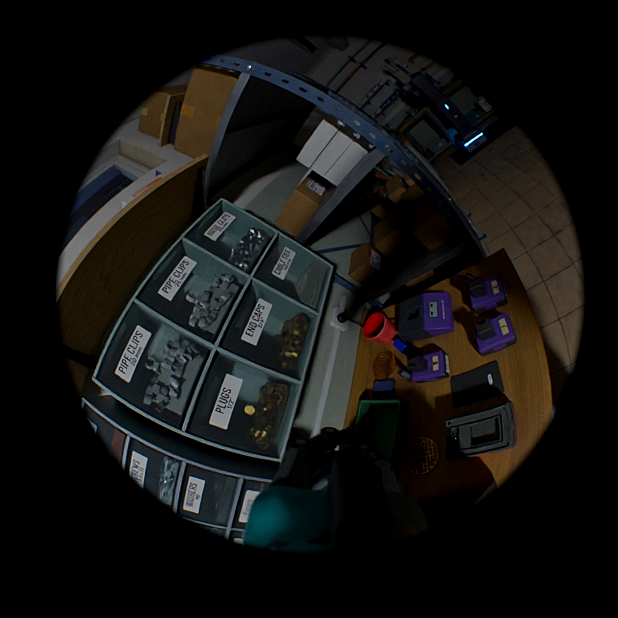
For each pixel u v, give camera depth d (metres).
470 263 0.679
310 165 0.490
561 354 0.474
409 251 0.742
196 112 0.351
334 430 0.121
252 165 0.821
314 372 0.612
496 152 1.355
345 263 0.930
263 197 0.808
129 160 0.530
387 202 1.043
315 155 0.462
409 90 1.485
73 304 0.157
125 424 0.180
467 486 0.200
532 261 0.846
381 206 1.049
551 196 0.686
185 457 0.212
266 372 0.400
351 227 1.107
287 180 0.966
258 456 0.294
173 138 0.580
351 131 0.388
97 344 0.262
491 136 1.451
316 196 0.627
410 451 0.384
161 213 0.365
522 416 0.204
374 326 0.733
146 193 0.270
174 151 0.610
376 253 0.874
